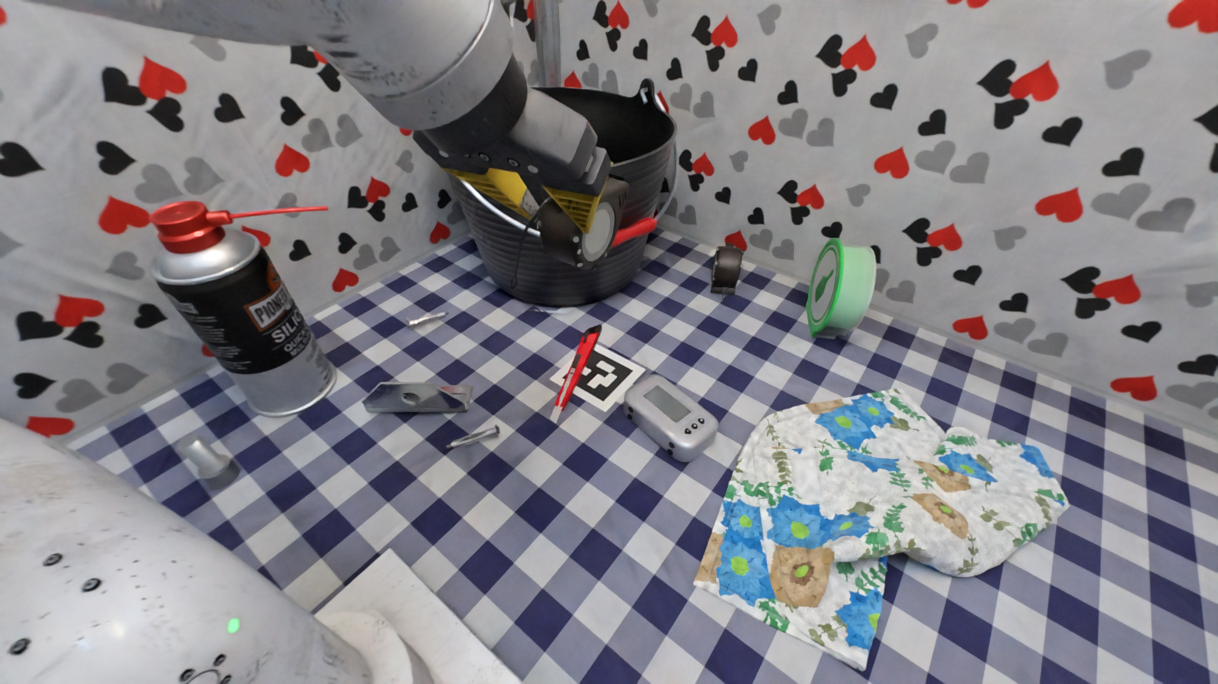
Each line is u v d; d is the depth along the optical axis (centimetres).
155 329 56.2
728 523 48.1
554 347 66.6
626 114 76.4
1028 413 59.0
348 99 61.7
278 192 60.1
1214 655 40.5
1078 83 47.5
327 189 64.6
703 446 53.2
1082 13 44.9
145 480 51.3
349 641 32.6
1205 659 40.3
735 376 63.0
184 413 57.8
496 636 41.0
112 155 47.1
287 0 16.1
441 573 44.7
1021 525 46.5
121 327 53.6
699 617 42.2
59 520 17.5
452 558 45.7
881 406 59.1
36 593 15.3
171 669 15.9
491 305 73.1
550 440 55.5
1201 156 45.2
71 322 50.1
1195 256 49.1
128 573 16.4
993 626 41.9
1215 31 41.0
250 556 45.6
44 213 45.2
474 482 51.5
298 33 17.8
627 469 52.8
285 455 53.7
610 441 55.5
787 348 66.9
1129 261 52.4
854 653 39.2
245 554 45.8
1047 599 43.5
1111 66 45.6
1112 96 46.6
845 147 63.3
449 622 40.7
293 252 64.7
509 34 20.8
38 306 47.7
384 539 46.9
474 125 22.8
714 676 39.1
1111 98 46.7
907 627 41.8
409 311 71.9
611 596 43.4
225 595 18.2
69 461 21.0
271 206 60.1
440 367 63.7
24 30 39.8
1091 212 52.1
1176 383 55.7
